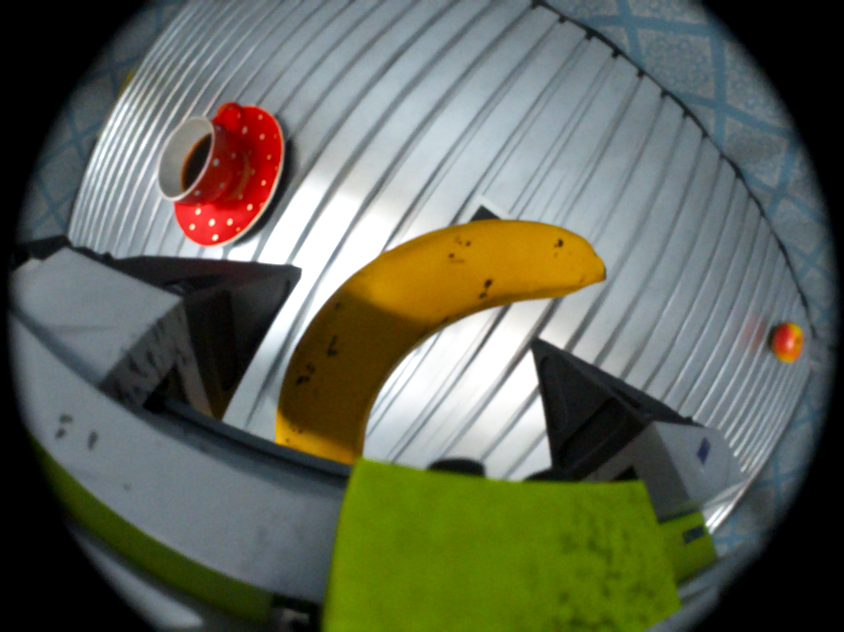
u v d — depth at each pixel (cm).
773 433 25.1
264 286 6.9
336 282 26.2
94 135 25.0
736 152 19.2
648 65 19.7
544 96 23.8
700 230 23.3
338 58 23.2
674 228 23.6
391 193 24.9
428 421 27.3
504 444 27.2
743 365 24.4
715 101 16.7
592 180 23.6
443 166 25.5
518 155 23.8
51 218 23.5
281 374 27.7
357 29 22.6
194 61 23.5
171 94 24.3
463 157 24.1
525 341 27.0
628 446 5.3
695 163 22.8
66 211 26.8
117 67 20.3
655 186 24.1
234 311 5.6
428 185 25.8
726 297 23.7
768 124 12.0
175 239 26.7
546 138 23.3
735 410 25.2
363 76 23.4
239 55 23.3
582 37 21.0
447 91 23.4
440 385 26.8
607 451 5.9
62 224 26.9
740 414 25.2
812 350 21.6
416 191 24.8
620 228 23.9
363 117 24.1
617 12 16.2
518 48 22.0
